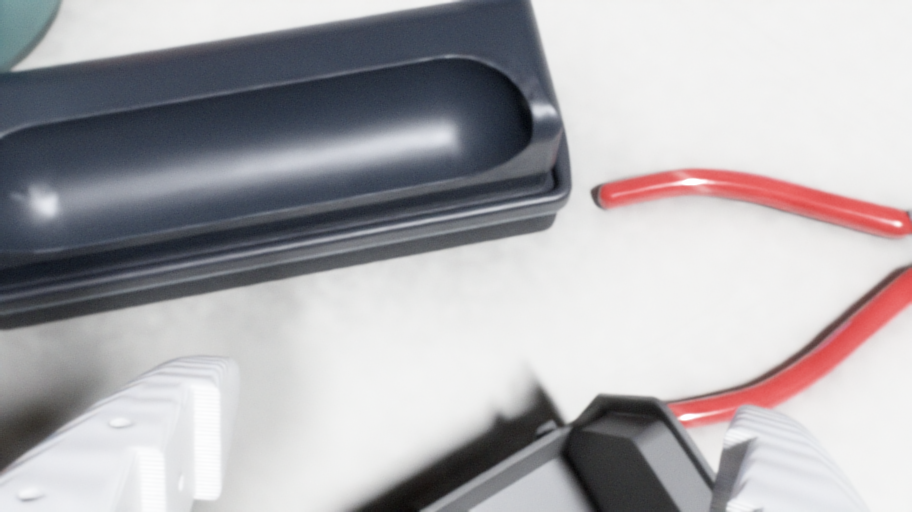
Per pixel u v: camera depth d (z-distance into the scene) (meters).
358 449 0.329
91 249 0.310
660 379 0.338
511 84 0.306
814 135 0.365
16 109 0.297
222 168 0.313
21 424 0.329
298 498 0.324
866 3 0.380
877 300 0.340
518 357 0.339
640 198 0.350
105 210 0.310
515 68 0.305
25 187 0.307
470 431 0.332
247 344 0.338
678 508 0.254
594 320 0.343
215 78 0.301
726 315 0.345
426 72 0.310
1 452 0.326
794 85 0.370
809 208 0.349
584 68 0.370
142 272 0.320
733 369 0.340
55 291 0.318
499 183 0.327
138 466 0.097
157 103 0.299
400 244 0.338
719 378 0.339
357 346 0.339
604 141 0.362
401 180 0.316
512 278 0.347
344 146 0.316
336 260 0.338
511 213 0.331
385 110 0.315
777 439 0.105
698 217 0.355
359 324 0.341
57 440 0.097
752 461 0.102
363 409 0.333
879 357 0.342
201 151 0.312
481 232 0.342
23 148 0.302
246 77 0.302
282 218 0.316
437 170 0.317
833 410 0.337
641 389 0.337
